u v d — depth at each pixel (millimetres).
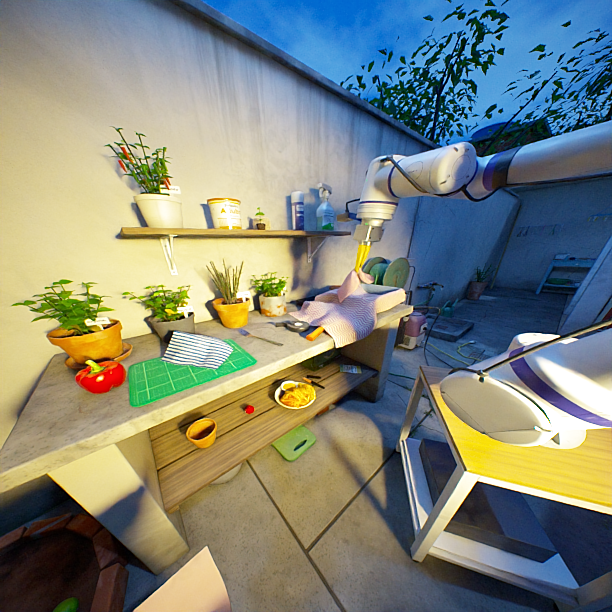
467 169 409
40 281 620
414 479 800
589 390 278
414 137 1399
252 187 893
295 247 1134
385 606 594
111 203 654
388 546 711
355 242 1420
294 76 845
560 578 557
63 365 617
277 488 891
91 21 524
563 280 3585
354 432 1143
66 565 652
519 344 480
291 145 933
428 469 788
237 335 789
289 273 1170
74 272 656
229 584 641
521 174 397
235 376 538
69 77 532
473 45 2421
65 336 605
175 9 599
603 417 274
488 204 2795
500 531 591
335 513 802
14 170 530
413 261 2036
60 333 599
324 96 948
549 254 3800
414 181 436
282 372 1243
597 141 316
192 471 707
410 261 1999
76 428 395
